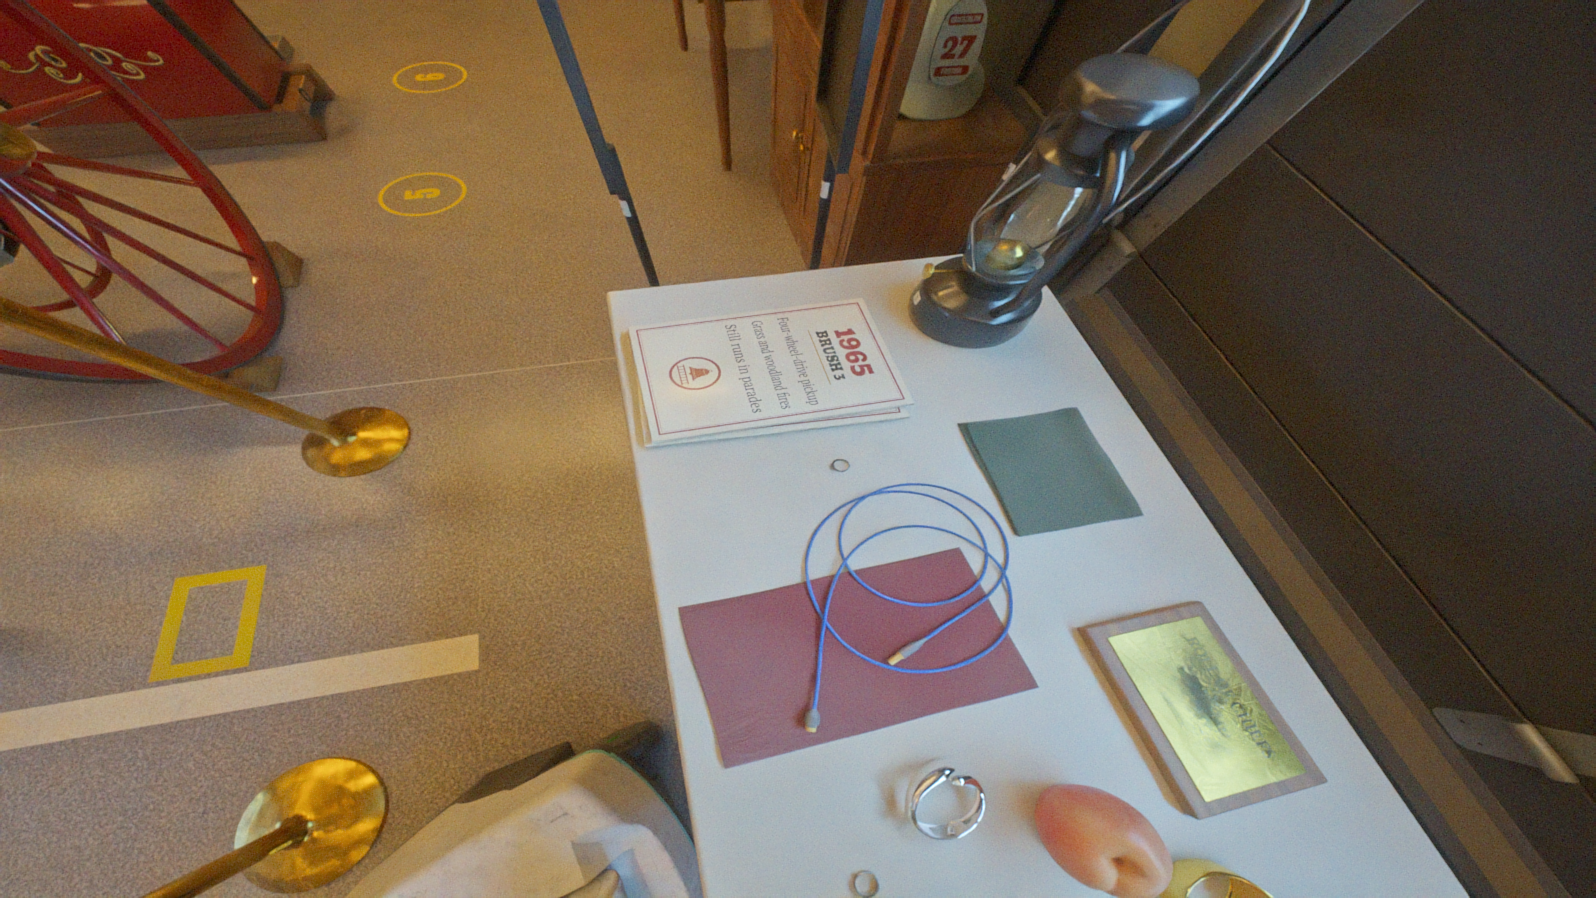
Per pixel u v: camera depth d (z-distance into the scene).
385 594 1.118
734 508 0.471
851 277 0.608
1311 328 0.591
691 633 0.417
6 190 0.927
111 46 1.460
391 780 0.962
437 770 0.971
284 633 1.077
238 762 0.970
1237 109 0.651
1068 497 0.479
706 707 0.395
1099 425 0.521
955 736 0.390
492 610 1.107
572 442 1.300
